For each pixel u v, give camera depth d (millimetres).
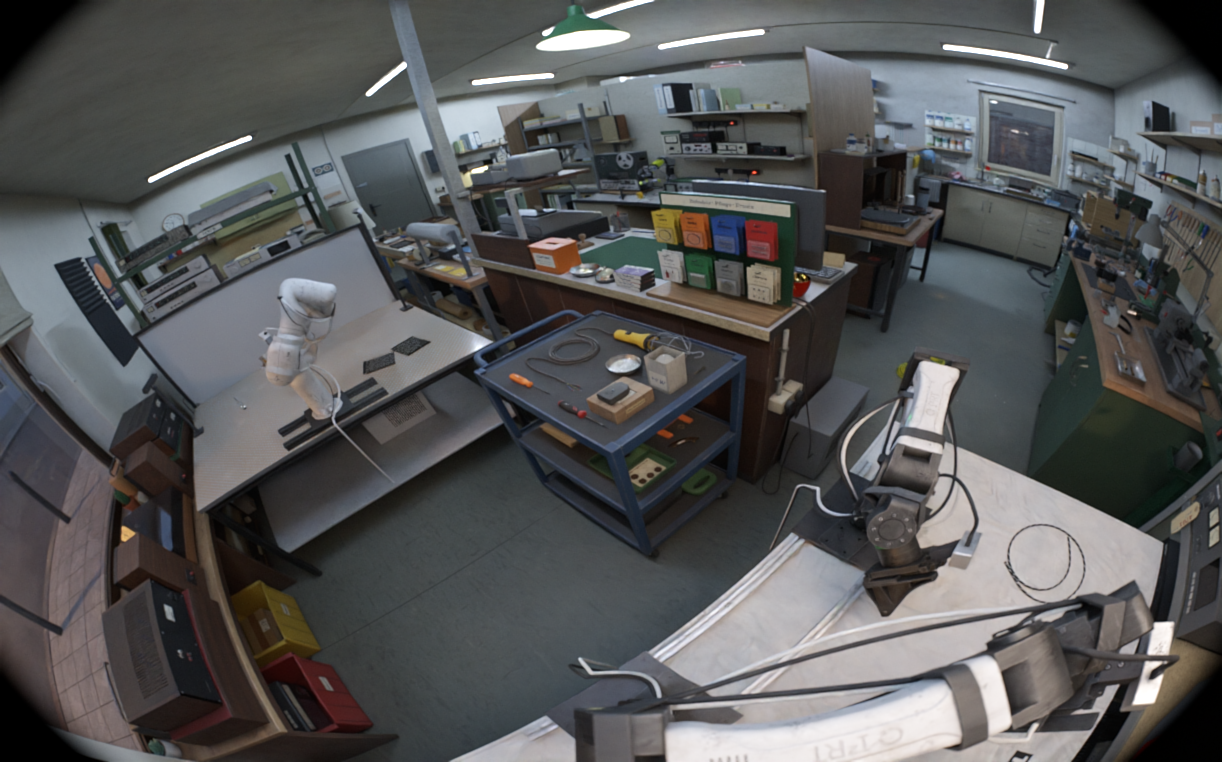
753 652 502
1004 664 114
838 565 605
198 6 383
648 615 1252
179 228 1320
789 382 1331
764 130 2603
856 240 2884
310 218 4494
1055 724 87
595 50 3238
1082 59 911
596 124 3581
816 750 109
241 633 773
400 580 1459
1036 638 118
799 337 1234
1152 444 707
